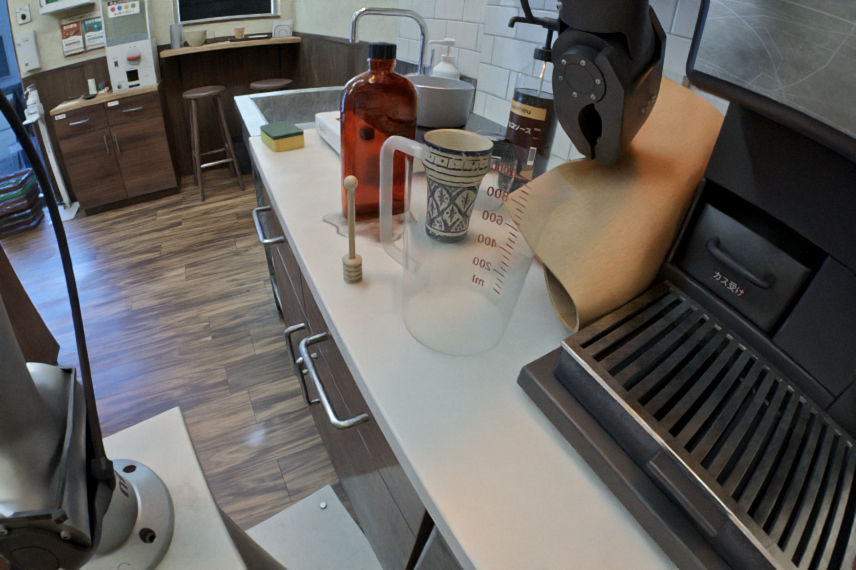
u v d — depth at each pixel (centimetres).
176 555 19.6
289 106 113.6
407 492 31.9
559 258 30.1
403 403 26.8
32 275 155.9
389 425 25.4
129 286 159.9
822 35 9.4
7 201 169.6
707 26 14.3
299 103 114.7
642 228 27.1
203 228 206.9
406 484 31.4
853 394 16.7
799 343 21.0
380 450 36.8
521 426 25.7
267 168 59.6
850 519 12.1
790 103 11.9
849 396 17.0
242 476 98.7
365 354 30.3
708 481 15.6
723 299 27.4
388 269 39.8
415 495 29.8
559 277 28.5
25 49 148.5
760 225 31.5
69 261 17.7
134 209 221.0
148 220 210.5
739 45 13.2
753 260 24.2
